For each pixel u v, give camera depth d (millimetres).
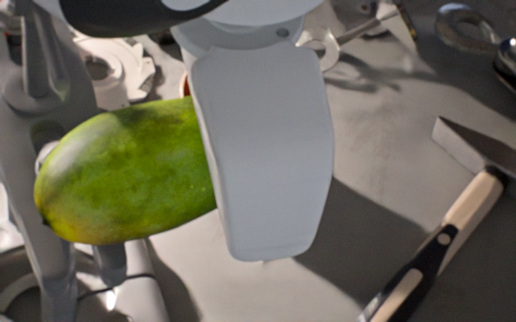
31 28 691
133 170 633
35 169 707
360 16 1155
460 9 1147
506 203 1049
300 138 542
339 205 1027
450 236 990
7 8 762
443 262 978
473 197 1018
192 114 656
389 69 1128
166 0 424
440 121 1061
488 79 1135
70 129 728
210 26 584
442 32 1129
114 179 632
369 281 984
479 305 982
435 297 982
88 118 734
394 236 1014
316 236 1005
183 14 434
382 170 1055
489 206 1021
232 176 538
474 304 982
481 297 987
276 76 559
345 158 1058
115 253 679
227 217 555
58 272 667
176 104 663
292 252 581
